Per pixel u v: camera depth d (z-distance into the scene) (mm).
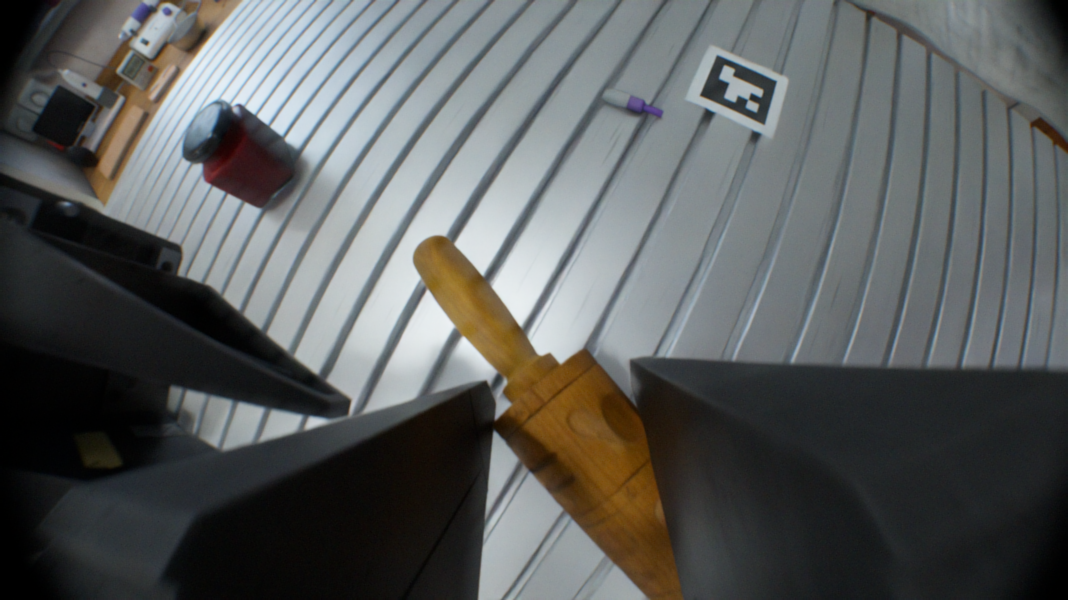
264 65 366
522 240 269
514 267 266
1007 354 197
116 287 51
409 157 296
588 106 285
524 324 258
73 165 534
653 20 312
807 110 262
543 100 301
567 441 83
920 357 213
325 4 375
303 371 91
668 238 257
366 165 301
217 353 65
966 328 214
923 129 245
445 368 260
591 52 296
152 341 55
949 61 503
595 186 270
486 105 304
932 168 237
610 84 301
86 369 65
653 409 73
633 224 262
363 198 295
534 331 268
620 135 276
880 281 229
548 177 285
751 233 250
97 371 68
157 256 92
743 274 245
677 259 253
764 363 51
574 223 267
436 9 336
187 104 387
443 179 287
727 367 55
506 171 281
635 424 91
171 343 58
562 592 218
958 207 227
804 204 248
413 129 302
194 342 62
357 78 328
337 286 282
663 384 60
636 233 260
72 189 443
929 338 220
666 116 275
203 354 63
